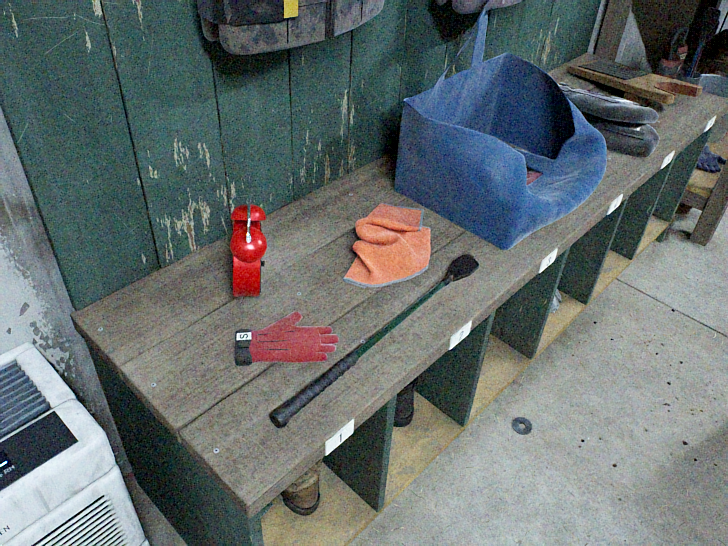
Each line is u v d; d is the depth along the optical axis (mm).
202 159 954
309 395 802
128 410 966
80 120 782
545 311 1312
